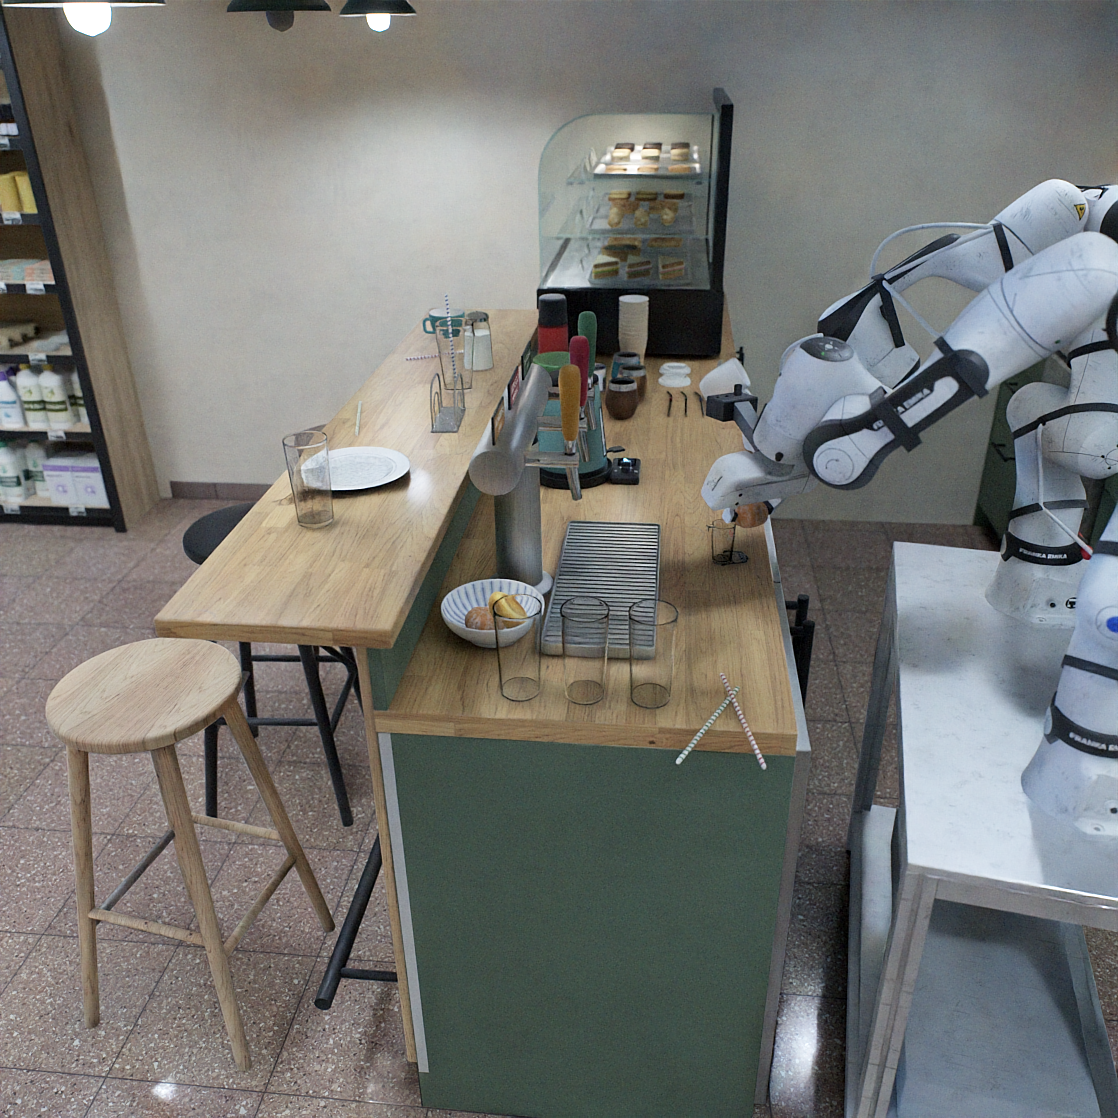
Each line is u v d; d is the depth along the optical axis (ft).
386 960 7.069
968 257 5.084
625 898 5.122
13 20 10.643
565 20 10.879
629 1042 5.633
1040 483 5.499
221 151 11.903
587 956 5.348
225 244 12.415
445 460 6.163
